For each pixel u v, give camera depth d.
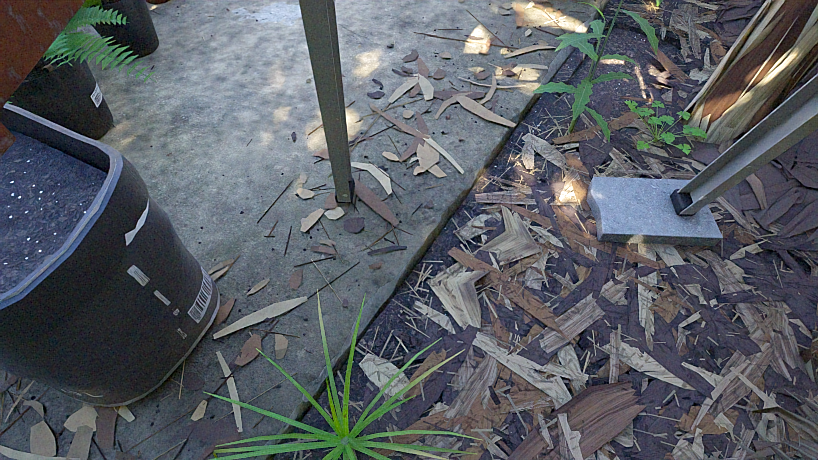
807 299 0.676
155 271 0.478
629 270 0.707
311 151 0.837
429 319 0.659
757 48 0.727
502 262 0.719
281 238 0.717
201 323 0.587
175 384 0.577
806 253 0.729
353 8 1.156
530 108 0.970
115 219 0.418
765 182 0.794
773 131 0.545
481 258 0.722
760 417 0.575
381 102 0.924
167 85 0.961
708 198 0.670
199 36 1.077
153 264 0.472
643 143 0.842
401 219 0.739
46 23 0.113
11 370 0.427
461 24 1.108
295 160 0.823
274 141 0.854
